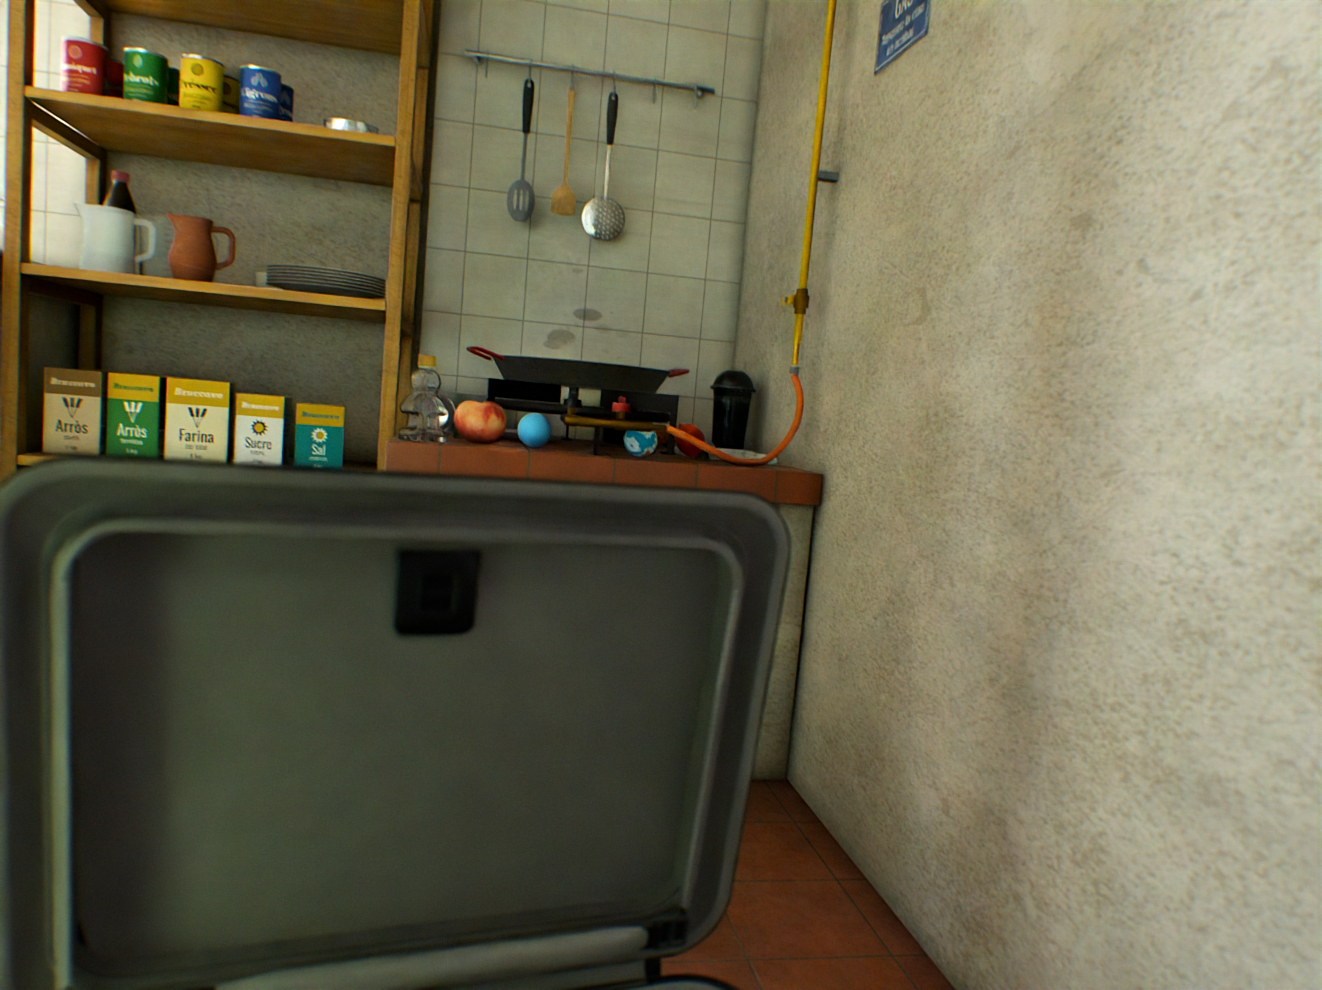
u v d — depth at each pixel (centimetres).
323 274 190.3
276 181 219.8
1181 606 85.7
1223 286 83.4
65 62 178.2
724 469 170.7
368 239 225.0
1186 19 90.1
